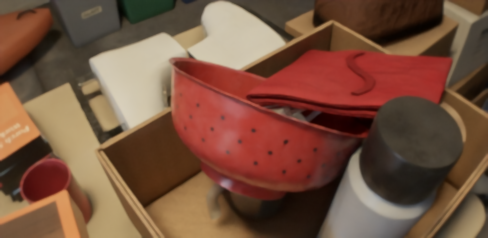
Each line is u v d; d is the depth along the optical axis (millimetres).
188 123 371
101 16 2152
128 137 478
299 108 491
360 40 599
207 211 582
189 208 587
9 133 576
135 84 657
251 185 392
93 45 2204
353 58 539
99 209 597
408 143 284
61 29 2360
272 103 482
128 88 646
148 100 640
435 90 410
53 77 2018
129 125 608
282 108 478
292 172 353
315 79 484
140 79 670
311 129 328
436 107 307
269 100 483
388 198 314
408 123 296
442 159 274
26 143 562
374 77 469
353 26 898
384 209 323
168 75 718
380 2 854
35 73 2056
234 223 566
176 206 590
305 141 335
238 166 356
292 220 566
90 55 2136
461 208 566
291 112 487
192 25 2291
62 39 2276
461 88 1349
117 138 470
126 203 452
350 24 899
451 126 294
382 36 924
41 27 1980
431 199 328
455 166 558
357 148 375
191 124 368
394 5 874
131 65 698
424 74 447
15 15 1990
